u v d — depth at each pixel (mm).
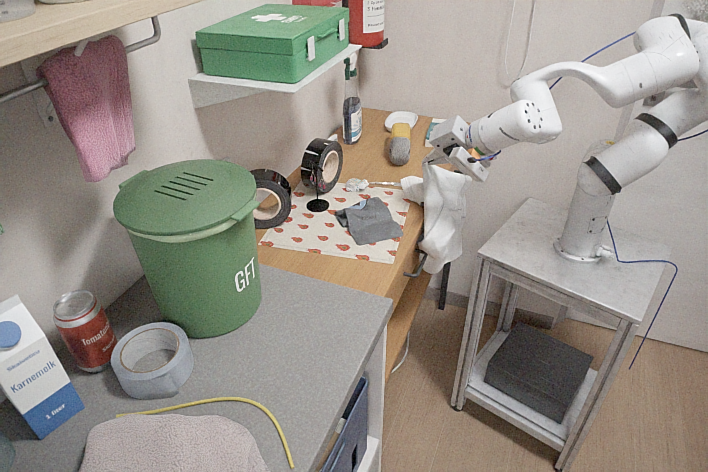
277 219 1137
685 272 1728
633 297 1149
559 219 1422
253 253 769
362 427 970
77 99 579
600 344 1931
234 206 679
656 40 879
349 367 731
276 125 1263
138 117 823
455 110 1658
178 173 744
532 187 1701
